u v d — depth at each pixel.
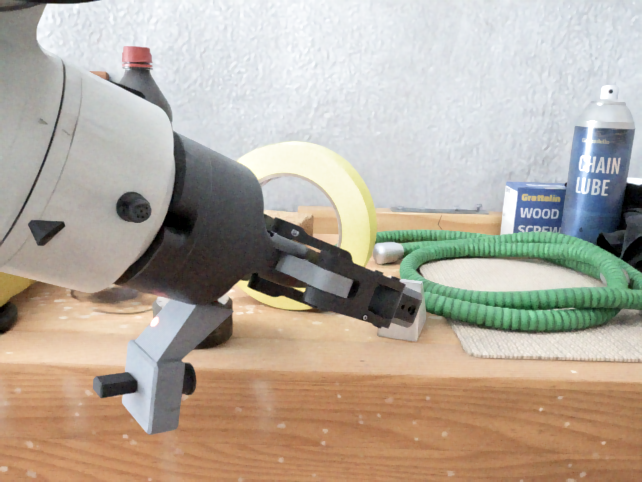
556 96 0.787
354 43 0.769
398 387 0.341
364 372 0.340
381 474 0.355
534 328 0.395
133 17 0.764
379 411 0.345
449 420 0.346
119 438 0.350
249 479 0.356
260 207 0.271
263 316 0.419
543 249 0.551
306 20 0.764
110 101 0.222
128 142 0.220
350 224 0.403
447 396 0.343
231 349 0.364
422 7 0.758
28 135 0.195
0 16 0.203
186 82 0.785
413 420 0.346
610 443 0.350
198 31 0.766
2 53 0.201
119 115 0.222
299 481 0.357
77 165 0.205
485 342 0.381
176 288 0.261
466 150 0.803
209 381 0.340
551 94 0.786
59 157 0.201
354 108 0.790
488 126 0.796
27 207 0.200
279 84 0.786
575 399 0.343
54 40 0.769
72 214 0.209
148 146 0.226
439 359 0.359
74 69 0.221
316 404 0.344
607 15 0.763
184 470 0.355
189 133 0.799
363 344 0.377
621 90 0.783
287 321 0.411
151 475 0.356
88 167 0.208
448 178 0.812
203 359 0.349
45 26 0.764
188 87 0.786
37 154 0.196
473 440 0.350
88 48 0.774
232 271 0.265
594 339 0.391
